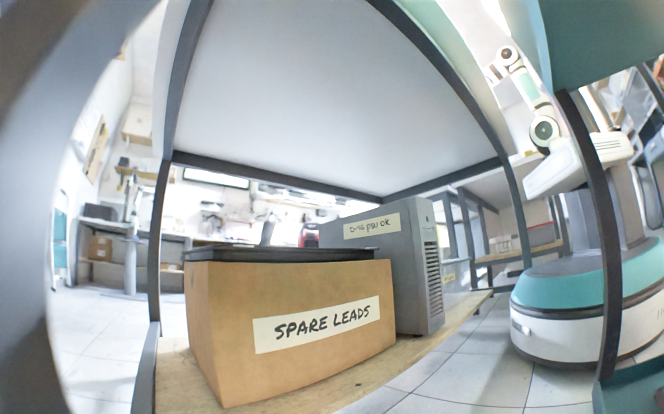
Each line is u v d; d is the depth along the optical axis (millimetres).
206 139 641
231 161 803
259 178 872
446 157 885
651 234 688
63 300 634
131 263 1565
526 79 556
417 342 411
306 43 370
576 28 101
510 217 1939
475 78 451
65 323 401
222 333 218
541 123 509
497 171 1027
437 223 2361
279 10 293
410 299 472
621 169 295
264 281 280
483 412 261
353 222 653
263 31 330
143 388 151
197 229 2889
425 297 446
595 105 322
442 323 470
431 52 342
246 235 3385
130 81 2180
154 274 519
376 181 1116
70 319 466
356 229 639
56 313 426
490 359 484
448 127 670
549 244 771
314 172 966
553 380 242
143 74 2224
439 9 289
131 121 2286
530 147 3196
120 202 2174
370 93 523
